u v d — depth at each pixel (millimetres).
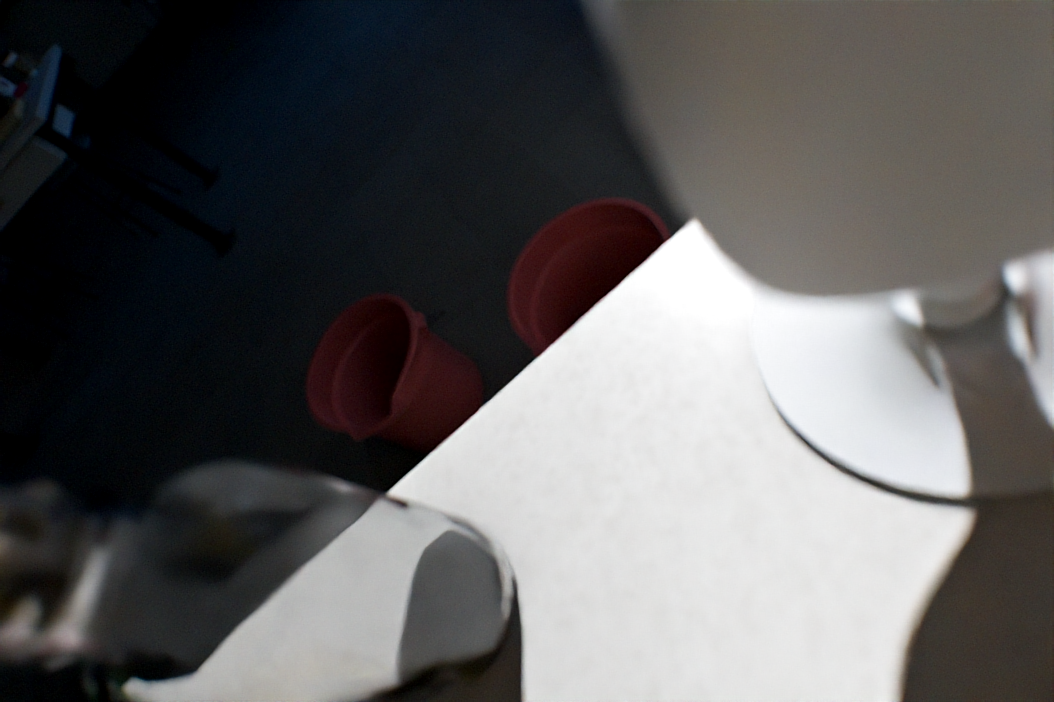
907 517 94
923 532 92
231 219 2533
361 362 1348
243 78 3274
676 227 1265
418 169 1914
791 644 95
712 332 126
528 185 1585
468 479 143
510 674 117
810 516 101
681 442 119
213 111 3305
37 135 1887
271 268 2153
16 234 4613
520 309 1038
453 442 151
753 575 102
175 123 3602
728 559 105
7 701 1854
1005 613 83
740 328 123
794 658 94
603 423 130
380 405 1398
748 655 98
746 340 121
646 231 1009
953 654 84
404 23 2452
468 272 1563
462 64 2051
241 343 2036
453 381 1239
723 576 105
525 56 1862
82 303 3091
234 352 2035
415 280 1669
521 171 1626
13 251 4423
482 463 143
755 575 102
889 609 90
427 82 2130
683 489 115
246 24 3705
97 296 3015
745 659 98
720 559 106
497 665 120
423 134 1989
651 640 106
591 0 1801
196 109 3497
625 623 110
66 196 4279
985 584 86
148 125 3915
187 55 4165
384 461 1428
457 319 1507
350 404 1299
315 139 2429
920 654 86
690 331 129
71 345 2911
